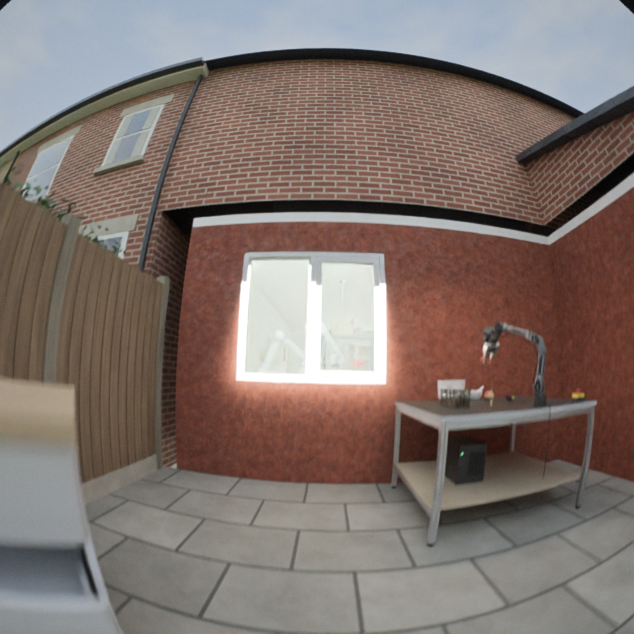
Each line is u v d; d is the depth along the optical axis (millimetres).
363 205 9175
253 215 2852
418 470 2107
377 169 2827
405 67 3097
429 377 2580
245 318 2738
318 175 2837
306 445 2542
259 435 2567
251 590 967
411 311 2665
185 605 781
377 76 3065
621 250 1597
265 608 852
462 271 2699
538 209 2721
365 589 996
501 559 1037
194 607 783
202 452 2560
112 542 1086
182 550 1204
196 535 1393
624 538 714
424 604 836
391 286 2703
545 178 2483
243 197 2834
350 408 2572
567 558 827
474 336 2612
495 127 2904
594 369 2024
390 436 2524
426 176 2802
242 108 3037
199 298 2756
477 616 679
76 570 348
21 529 231
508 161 2820
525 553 1019
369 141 2886
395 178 2806
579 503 1280
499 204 2738
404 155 2847
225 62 3167
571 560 796
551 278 2656
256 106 3031
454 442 1854
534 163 2619
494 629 572
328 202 9168
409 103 2971
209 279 2778
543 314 2609
